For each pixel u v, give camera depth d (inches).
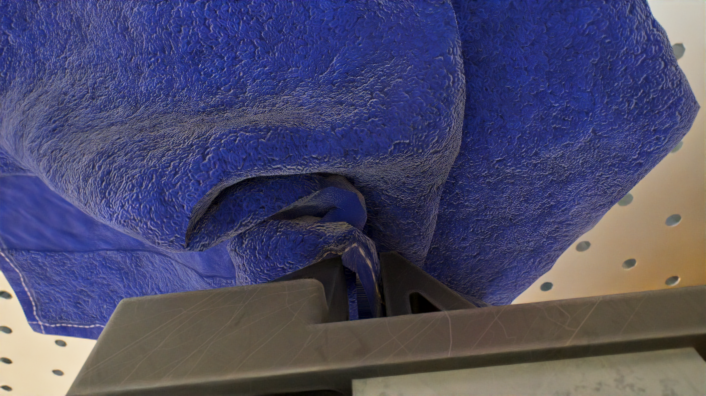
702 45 5.42
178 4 4.17
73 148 4.26
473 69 4.24
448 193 5.12
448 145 3.94
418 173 4.20
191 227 3.68
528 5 3.82
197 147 3.46
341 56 3.93
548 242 5.61
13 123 4.99
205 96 4.31
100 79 4.81
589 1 3.68
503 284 6.13
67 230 6.72
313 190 4.25
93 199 3.77
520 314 2.08
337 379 1.99
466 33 4.11
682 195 6.62
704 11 5.20
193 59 4.31
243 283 4.30
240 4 4.03
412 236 4.91
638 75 3.91
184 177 3.43
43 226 6.68
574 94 4.10
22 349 8.48
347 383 2.01
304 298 2.35
